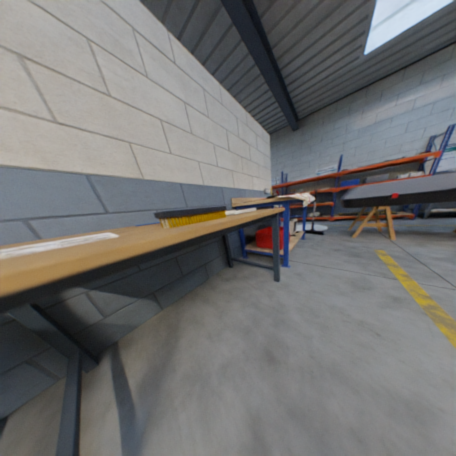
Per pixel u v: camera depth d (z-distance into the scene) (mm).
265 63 1653
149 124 662
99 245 194
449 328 542
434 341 503
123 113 579
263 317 697
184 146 827
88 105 496
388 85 2280
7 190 390
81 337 551
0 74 364
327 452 308
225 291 954
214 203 1102
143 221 689
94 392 467
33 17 392
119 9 533
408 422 336
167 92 713
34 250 215
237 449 325
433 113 2136
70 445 287
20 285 114
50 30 416
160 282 801
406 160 2185
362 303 714
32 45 396
